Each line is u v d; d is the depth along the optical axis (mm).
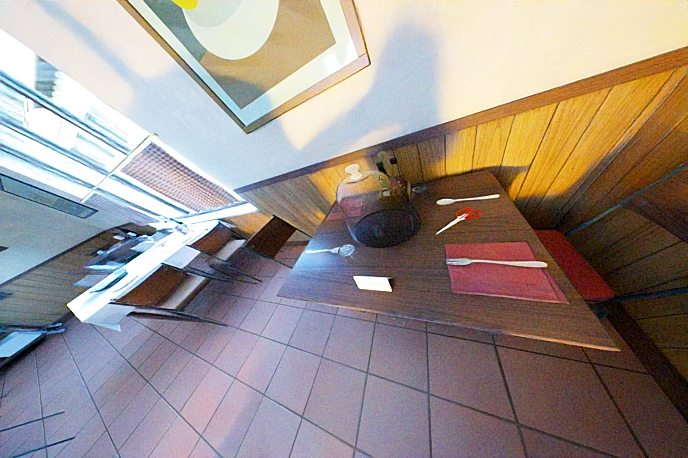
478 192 639
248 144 889
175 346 1512
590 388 613
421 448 645
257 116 738
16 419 1535
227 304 1693
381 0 426
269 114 711
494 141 662
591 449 532
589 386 616
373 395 805
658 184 447
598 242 736
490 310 352
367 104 631
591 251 775
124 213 2108
